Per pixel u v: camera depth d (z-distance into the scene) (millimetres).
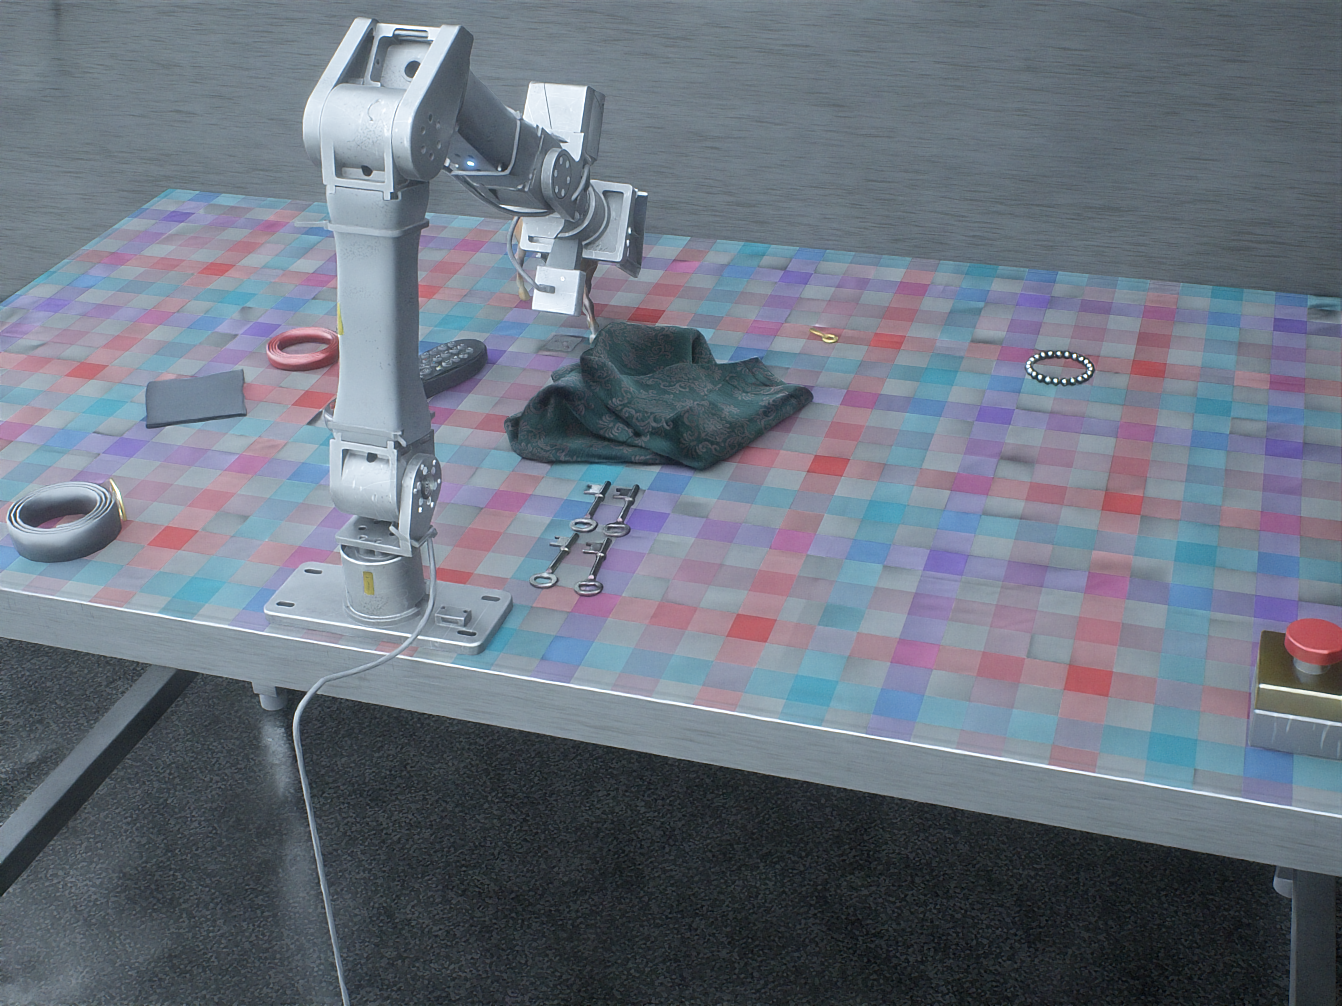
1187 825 1216
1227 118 1852
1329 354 1718
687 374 1672
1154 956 2105
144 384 1752
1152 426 1610
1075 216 1956
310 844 2324
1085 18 1842
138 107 2243
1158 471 1541
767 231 2075
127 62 2214
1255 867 2227
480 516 1517
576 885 2242
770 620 1371
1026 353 1742
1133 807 1222
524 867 2273
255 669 1421
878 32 1914
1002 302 1844
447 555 1466
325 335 1807
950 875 2233
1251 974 2076
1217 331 1769
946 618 1365
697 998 2074
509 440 1615
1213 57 1825
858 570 1426
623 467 1580
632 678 1314
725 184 2060
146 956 2162
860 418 1641
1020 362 1726
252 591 1431
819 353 1758
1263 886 2198
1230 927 2141
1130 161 1906
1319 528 1455
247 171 2245
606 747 2473
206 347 1818
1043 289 1867
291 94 2168
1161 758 1215
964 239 2008
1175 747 1225
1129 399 1655
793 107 1987
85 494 1529
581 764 2444
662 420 1580
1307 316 1791
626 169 2087
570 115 1538
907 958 2116
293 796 2407
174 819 2376
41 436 1667
